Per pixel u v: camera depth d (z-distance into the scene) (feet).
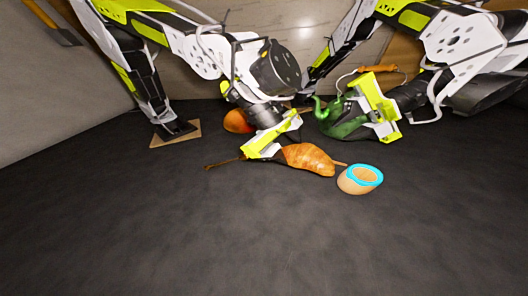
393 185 1.018
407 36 1.664
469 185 0.969
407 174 1.081
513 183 0.953
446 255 0.696
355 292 0.625
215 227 0.895
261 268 0.717
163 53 2.267
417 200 0.919
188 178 1.242
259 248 0.786
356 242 0.769
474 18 0.514
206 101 2.825
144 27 0.558
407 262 0.688
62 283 0.739
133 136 1.937
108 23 0.724
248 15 1.741
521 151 1.160
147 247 0.839
